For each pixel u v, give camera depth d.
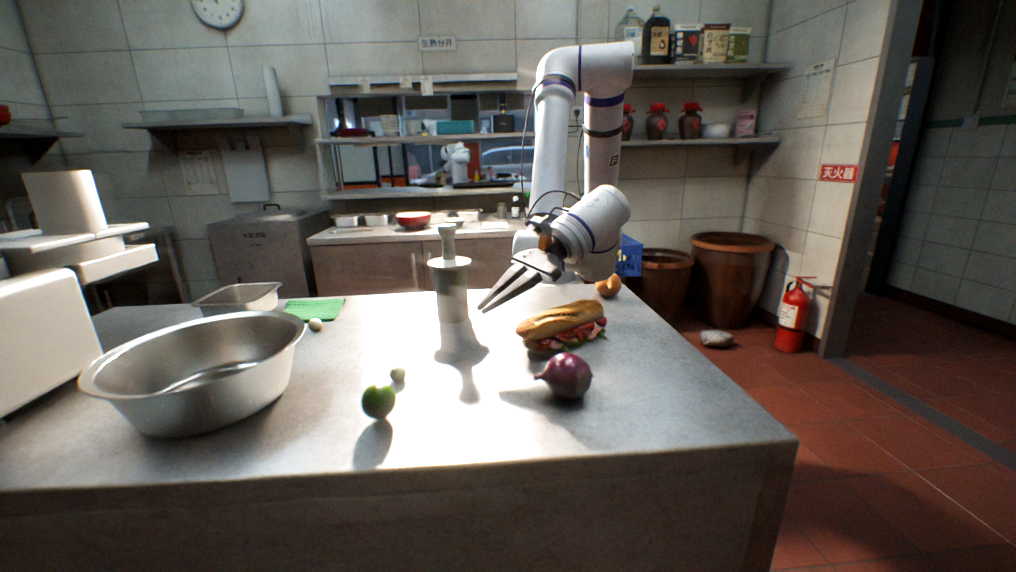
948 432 1.630
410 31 2.437
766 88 2.598
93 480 0.488
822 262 2.231
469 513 0.523
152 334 0.685
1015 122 2.303
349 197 2.505
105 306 2.759
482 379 0.693
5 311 0.595
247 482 0.489
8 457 0.530
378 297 1.128
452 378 0.699
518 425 0.571
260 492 0.494
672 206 2.850
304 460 0.515
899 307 2.925
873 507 1.304
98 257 0.749
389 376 0.712
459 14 2.427
